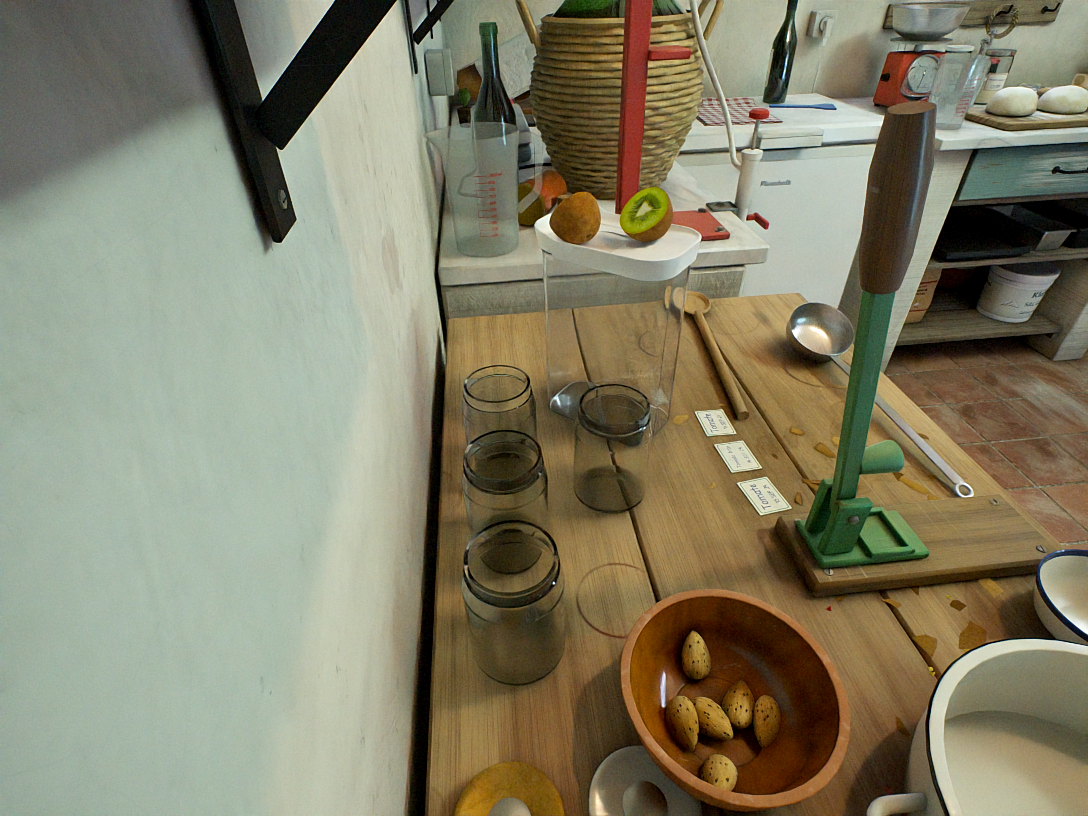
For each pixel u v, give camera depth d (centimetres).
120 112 14.5
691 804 36.2
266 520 20.8
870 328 36.7
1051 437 184.0
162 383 15.2
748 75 203.2
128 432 13.6
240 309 20.4
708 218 100.9
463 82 178.5
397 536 44.1
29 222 11.2
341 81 39.2
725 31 194.5
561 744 40.2
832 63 203.6
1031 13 199.0
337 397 31.5
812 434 65.5
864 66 205.2
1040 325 213.4
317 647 24.7
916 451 62.8
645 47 82.0
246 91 20.7
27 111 11.4
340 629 28.1
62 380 11.7
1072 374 210.7
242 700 17.8
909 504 54.4
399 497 46.4
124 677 12.7
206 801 15.3
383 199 51.6
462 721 41.6
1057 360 217.6
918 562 49.1
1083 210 201.3
